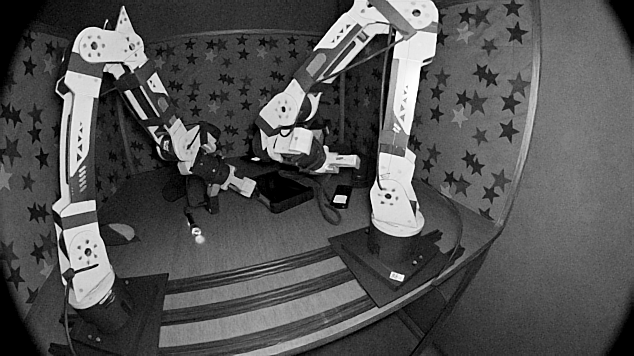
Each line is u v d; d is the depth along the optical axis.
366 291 0.307
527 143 0.363
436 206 0.591
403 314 0.893
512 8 0.299
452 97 0.561
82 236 0.152
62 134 0.146
